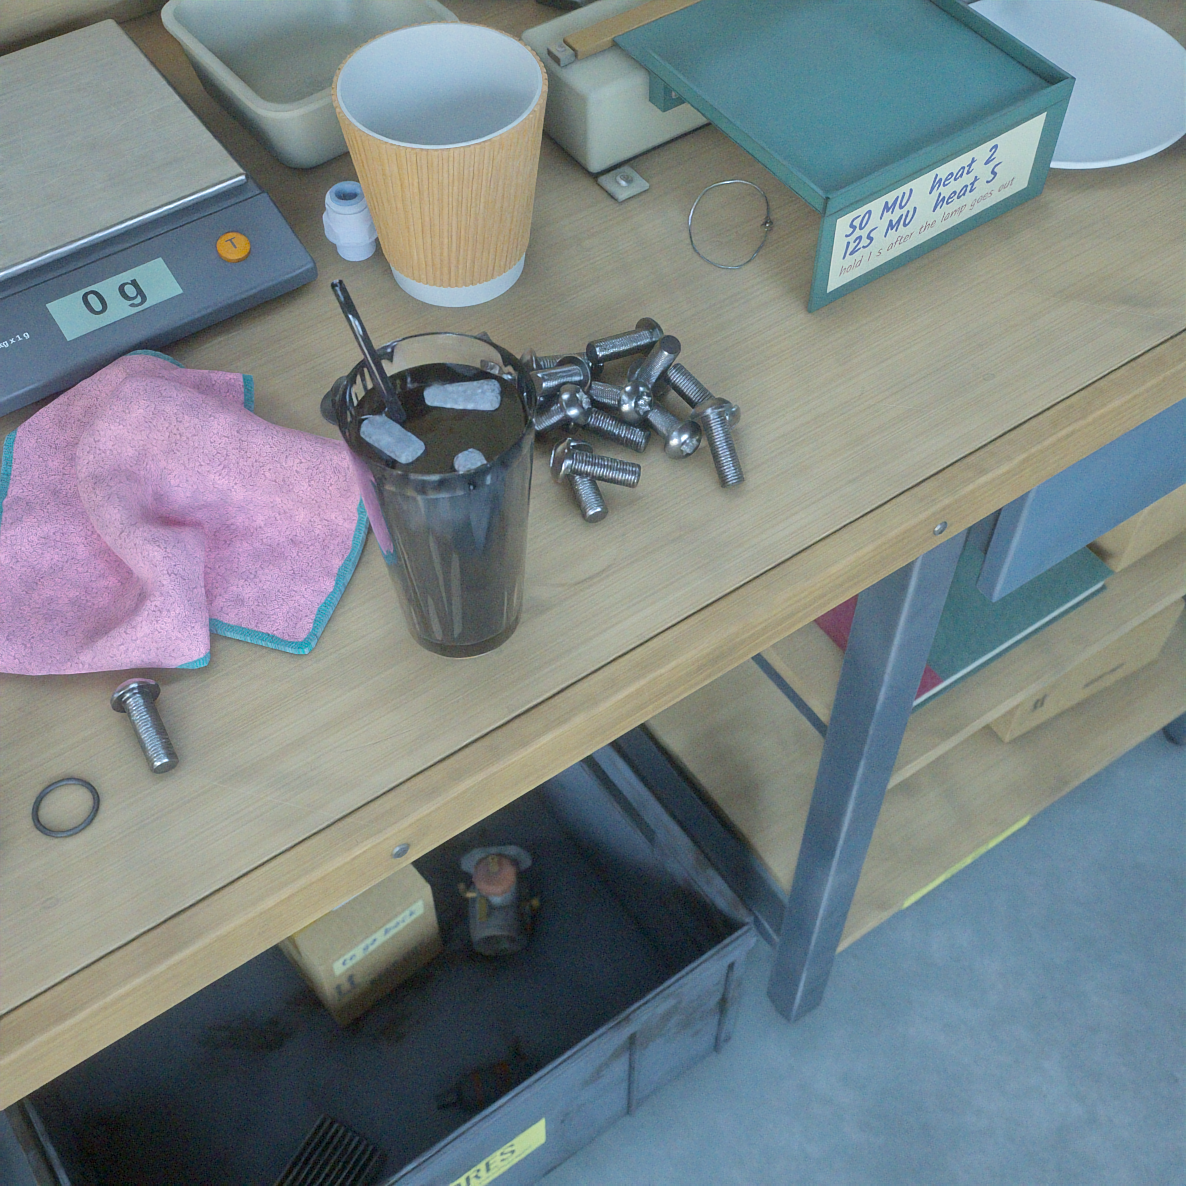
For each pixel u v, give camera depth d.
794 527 0.698
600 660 0.655
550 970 1.505
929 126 0.772
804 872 1.242
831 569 0.684
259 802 0.615
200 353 0.770
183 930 0.582
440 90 0.774
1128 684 1.535
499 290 0.790
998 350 0.766
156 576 0.641
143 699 0.628
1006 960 1.516
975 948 1.523
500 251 0.763
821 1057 1.459
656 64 0.795
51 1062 0.573
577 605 0.673
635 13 0.833
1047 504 0.843
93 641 0.640
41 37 0.918
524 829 1.598
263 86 0.897
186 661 0.645
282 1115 1.423
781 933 1.359
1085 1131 1.416
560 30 0.836
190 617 0.640
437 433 0.571
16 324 0.744
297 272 0.781
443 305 0.788
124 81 0.839
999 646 1.164
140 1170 1.395
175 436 0.662
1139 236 0.816
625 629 0.665
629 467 0.694
